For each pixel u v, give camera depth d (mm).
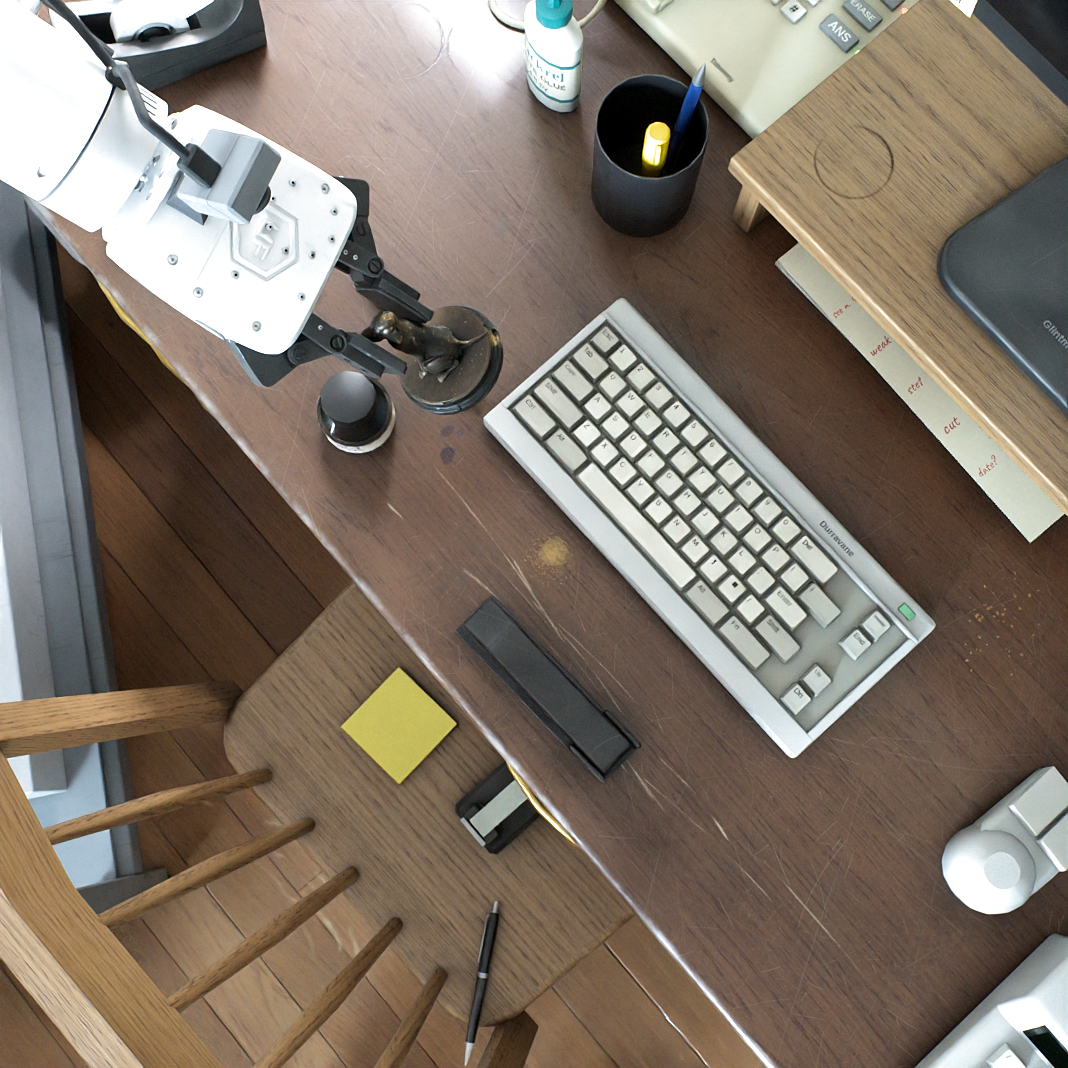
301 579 1667
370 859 1159
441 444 941
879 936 876
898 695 908
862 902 881
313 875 1595
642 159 887
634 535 906
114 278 963
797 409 948
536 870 1158
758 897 881
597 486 912
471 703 904
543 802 894
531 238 973
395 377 950
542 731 901
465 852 1161
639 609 918
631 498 914
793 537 902
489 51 1003
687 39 974
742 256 971
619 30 1007
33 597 1478
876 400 950
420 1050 1557
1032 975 836
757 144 886
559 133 990
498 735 900
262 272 661
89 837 1456
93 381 1716
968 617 919
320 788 1171
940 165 885
